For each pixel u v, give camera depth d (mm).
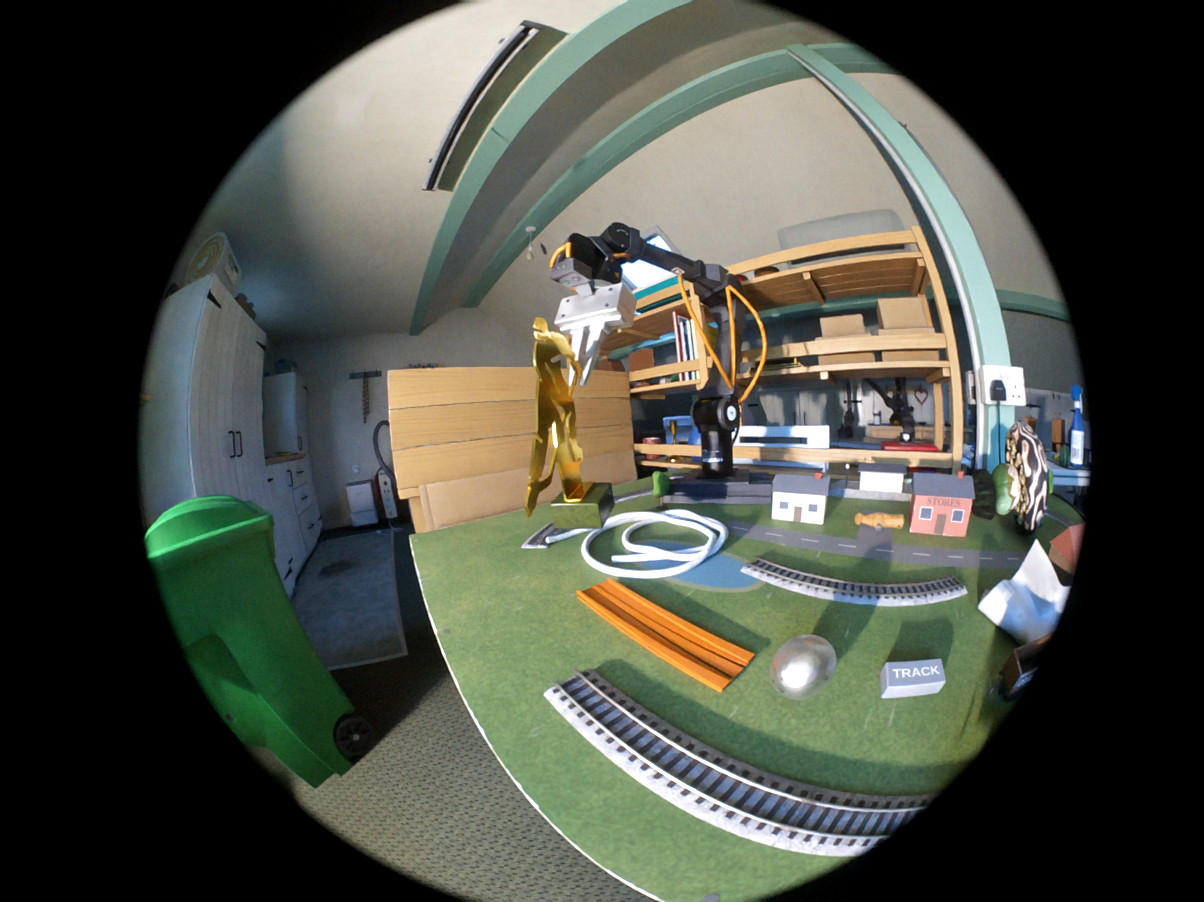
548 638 206
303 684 250
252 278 593
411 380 712
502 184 1118
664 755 92
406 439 713
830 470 757
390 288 1737
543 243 2124
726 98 609
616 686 153
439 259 1532
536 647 194
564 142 938
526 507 248
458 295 2739
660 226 1679
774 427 897
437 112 413
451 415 803
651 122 871
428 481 760
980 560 124
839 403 2376
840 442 1692
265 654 184
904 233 367
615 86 541
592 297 393
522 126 625
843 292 742
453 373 798
